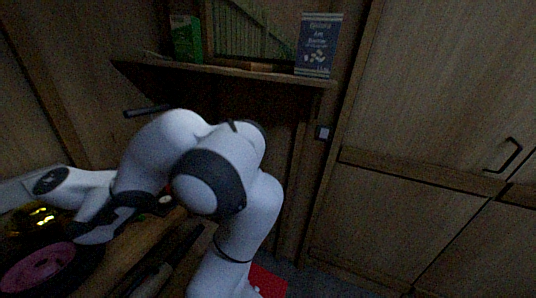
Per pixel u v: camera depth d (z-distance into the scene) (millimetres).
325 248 1222
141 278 853
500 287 902
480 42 580
